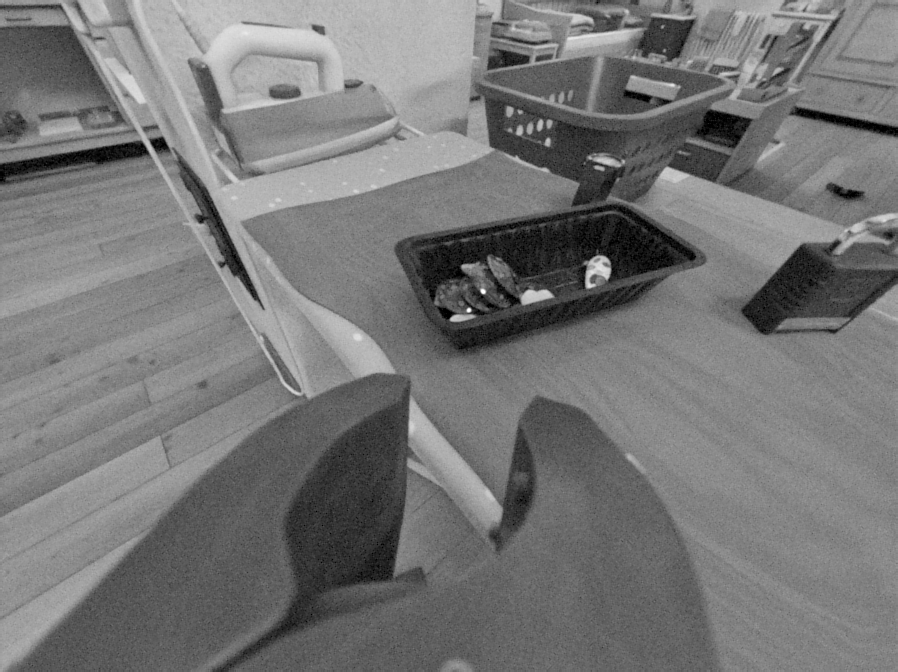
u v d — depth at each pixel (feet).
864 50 10.919
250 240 1.149
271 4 1.554
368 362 0.793
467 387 0.744
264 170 1.488
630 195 2.314
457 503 0.633
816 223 2.287
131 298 5.210
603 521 0.181
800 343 0.863
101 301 5.149
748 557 0.546
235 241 2.296
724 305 0.953
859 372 0.804
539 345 0.835
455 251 0.890
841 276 0.745
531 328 0.848
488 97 1.906
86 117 8.405
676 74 2.322
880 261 0.737
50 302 5.104
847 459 0.661
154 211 6.931
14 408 3.939
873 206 7.915
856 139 11.035
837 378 0.792
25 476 3.444
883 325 0.912
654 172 2.297
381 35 1.903
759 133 7.764
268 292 2.369
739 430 0.696
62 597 2.820
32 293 5.224
